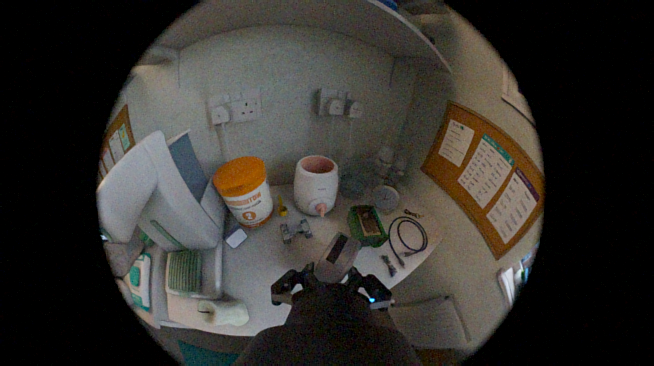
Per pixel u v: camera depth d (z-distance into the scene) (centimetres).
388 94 36.2
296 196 34.7
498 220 12.4
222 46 11.5
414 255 28.0
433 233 33.5
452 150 28.9
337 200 42.9
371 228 29.2
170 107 14.0
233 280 20.1
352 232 31.8
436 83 24.9
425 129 38.4
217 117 20.7
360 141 47.9
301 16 10.1
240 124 29.1
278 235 31.0
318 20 12.0
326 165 36.1
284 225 33.1
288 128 35.5
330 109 29.9
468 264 22.2
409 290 51.7
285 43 17.8
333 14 9.3
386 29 10.8
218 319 7.7
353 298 7.2
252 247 27.3
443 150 32.5
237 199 23.2
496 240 11.9
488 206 17.1
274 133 35.0
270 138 35.6
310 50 21.0
